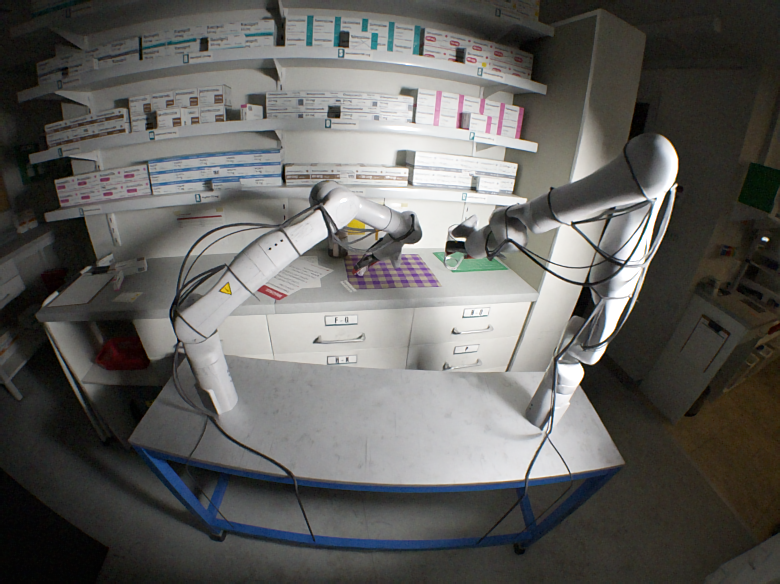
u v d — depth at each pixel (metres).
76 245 1.977
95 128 0.793
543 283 1.136
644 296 1.763
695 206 1.318
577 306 2.973
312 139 1.143
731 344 1.200
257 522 1.090
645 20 0.914
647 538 0.962
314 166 1.067
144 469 1.185
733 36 0.678
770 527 0.780
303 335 1.074
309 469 0.620
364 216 0.779
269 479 0.622
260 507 1.153
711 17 0.635
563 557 0.969
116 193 0.934
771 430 1.342
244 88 0.981
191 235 1.232
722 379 1.611
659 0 0.721
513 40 1.008
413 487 0.619
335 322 1.067
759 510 0.886
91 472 1.080
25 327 1.617
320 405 0.788
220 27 0.728
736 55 0.793
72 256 2.069
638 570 0.844
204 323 0.582
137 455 1.240
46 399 1.363
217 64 0.815
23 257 1.397
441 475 0.626
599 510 1.140
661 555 0.873
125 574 0.750
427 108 1.036
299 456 0.646
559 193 0.470
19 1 0.577
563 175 0.965
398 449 0.685
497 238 0.627
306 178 1.084
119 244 1.154
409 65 0.907
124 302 0.899
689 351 1.468
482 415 0.784
